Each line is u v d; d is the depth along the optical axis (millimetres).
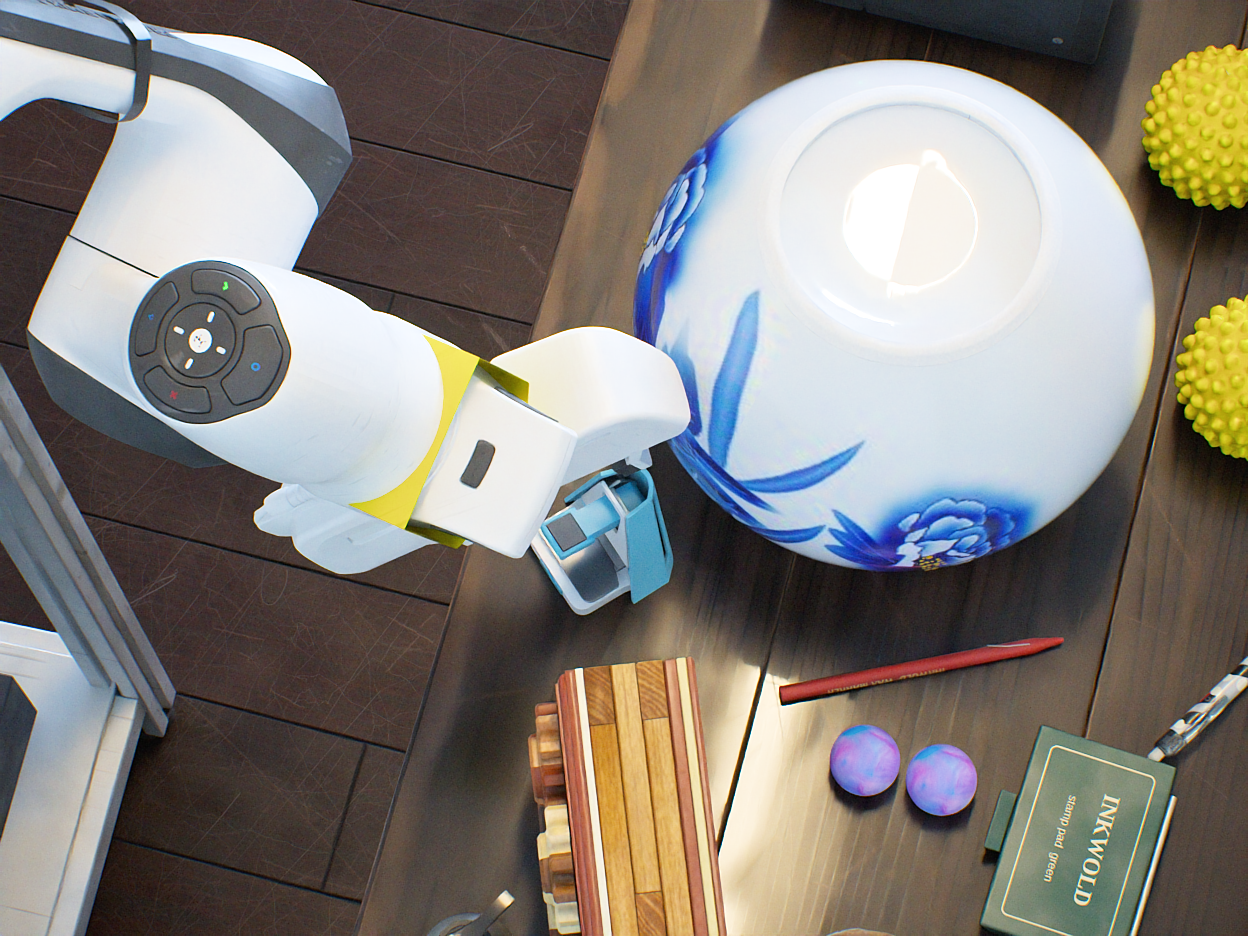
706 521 1738
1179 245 1786
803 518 1582
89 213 1447
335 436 1395
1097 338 1555
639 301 1624
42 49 1333
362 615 2682
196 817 2629
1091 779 1672
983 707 1703
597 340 1520
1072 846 1661
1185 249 1785
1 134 2825
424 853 1681
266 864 2616
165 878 2613
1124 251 1581
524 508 1459
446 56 2845
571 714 1559
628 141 1809
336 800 2632
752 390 1549
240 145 1424
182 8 2863
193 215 1426
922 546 1586
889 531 1575
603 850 1539
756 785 1691
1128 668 1709
